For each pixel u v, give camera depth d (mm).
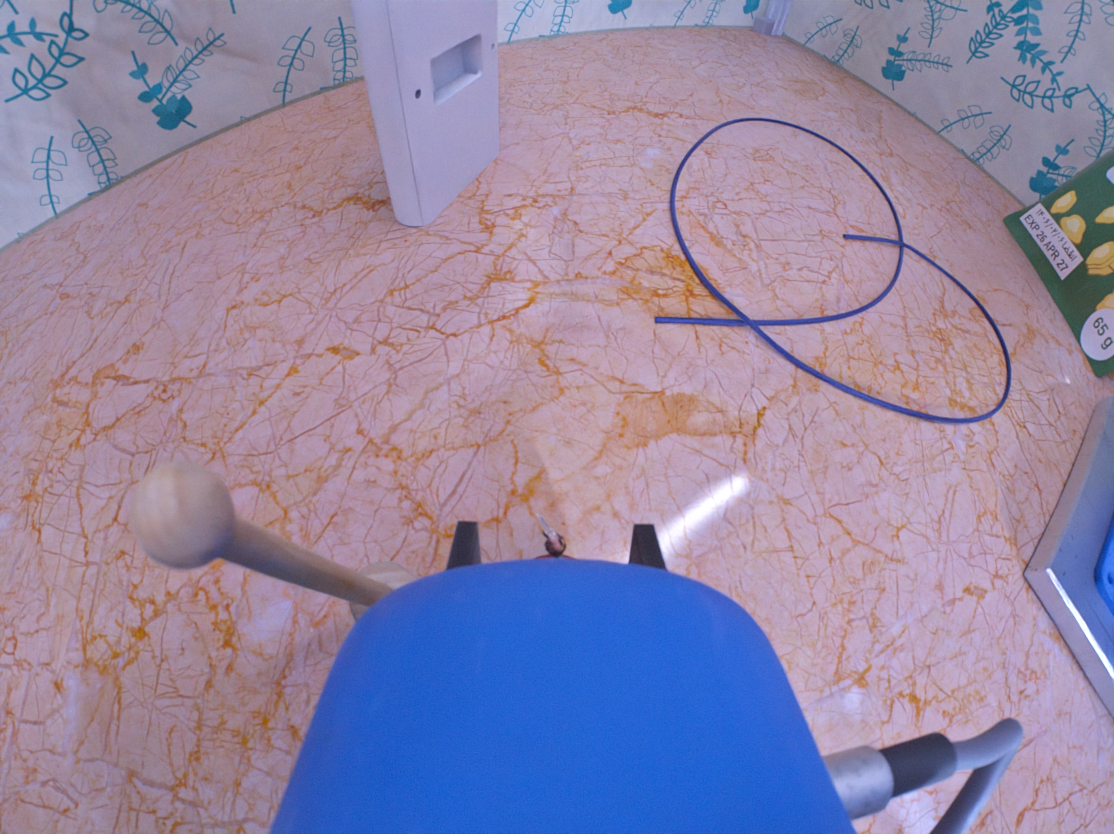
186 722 106
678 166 251
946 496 165
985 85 287
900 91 362
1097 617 125
